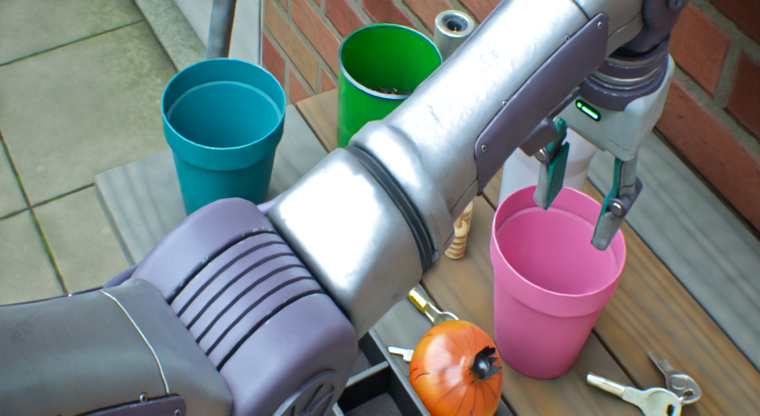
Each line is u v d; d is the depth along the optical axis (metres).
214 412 0.436
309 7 1.801
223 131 0.978
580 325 0.827
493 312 0.917
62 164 2.280
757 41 0.969
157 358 0.410
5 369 0.341
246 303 0.463
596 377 0.866
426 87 0.543
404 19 1.532
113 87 2.468
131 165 0.999
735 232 1.012
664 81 0.658
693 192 1.045
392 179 0.519
